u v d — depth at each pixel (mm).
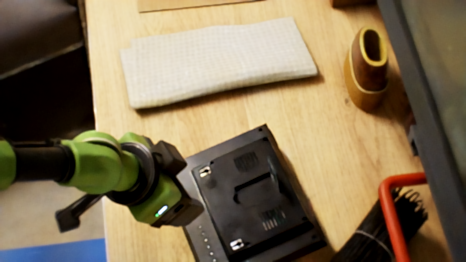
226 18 1482
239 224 1220
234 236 1213
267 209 1225
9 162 795
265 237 1205
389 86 1413
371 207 1291
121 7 1490
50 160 839
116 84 1401
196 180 1267
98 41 1448
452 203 448
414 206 1216
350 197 1299
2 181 793
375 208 1222
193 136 1351
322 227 1271
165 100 1365
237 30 1464
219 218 1229
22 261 1297
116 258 1236
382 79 1325
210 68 1394
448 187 451
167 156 966
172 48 1434
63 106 2469
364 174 1322
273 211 1232
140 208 953
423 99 474
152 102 1362
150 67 1409
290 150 1342
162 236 1256
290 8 1498
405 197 1233
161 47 1435
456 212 443
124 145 964
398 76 1425
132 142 961
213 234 1233
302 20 1484
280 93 1400
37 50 2136
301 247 1204
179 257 1239
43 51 2152
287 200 1227
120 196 952
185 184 1278
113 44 1445
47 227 2261
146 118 1367
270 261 1201
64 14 2106
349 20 1487
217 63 1425
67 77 2525
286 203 1225
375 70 1315
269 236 1205
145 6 1488
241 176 1256
